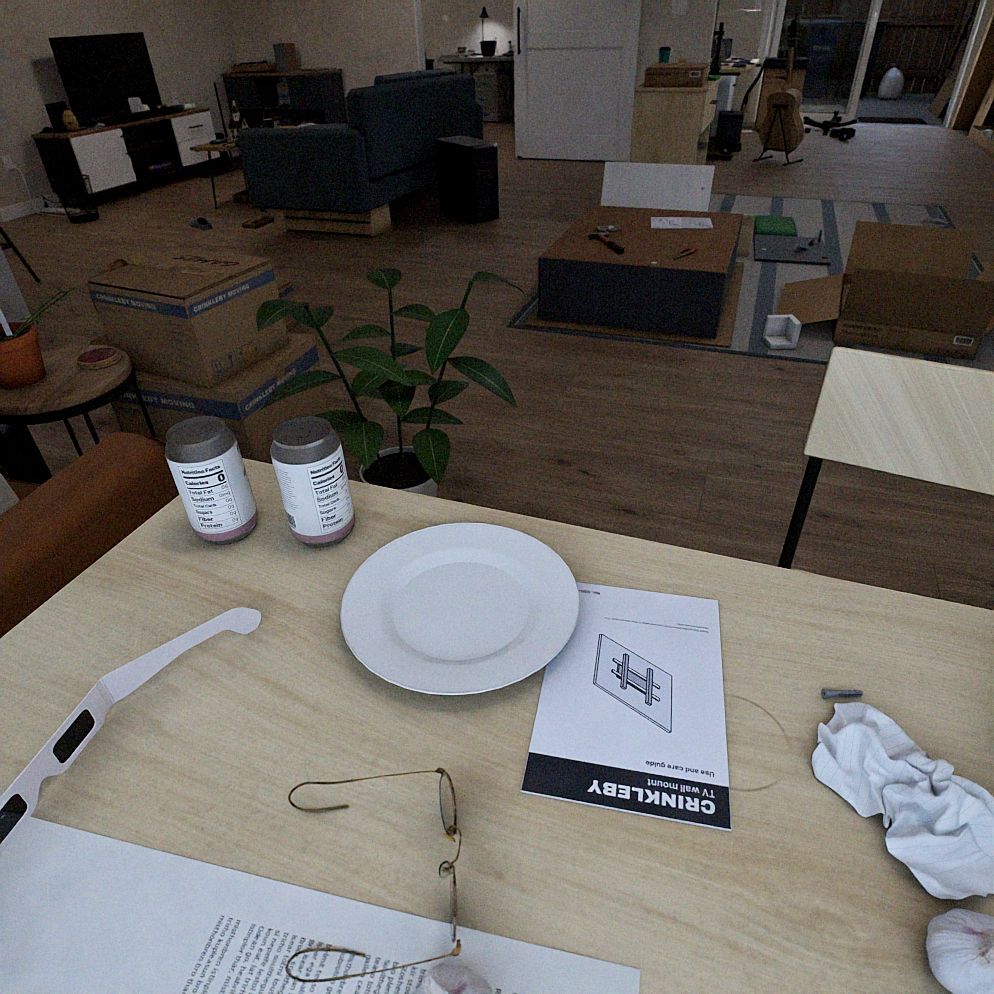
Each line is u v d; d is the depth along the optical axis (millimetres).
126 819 453
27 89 5130
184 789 470
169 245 4417
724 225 3297
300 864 426
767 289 3384
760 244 3961
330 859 428
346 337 1743
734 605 599
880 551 1769
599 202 5008
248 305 1819
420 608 601
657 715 507
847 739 468
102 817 455
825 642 561
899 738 477
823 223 4365
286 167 4097
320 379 1549
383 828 444
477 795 461
